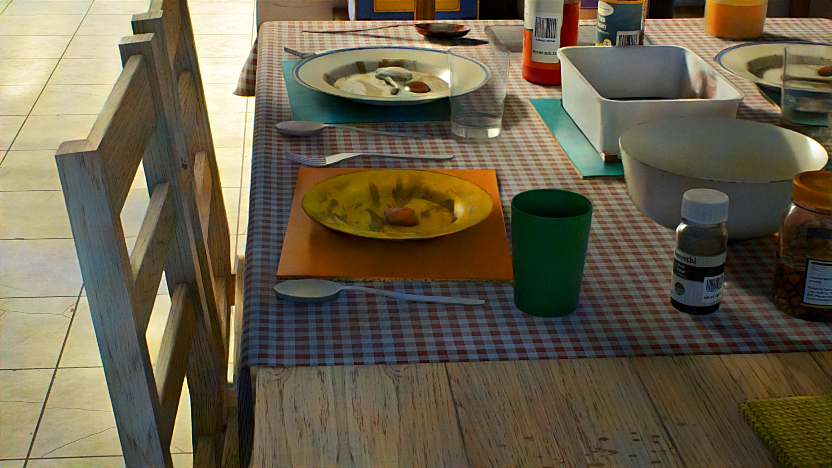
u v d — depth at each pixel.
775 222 1.258
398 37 2.043
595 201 1.414
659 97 1.720
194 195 1.580
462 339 1.114
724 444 0.968
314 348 1.094
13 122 4.046
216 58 4.757
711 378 1.059
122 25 5.178
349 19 3.420
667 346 1.108
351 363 1.071
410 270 1.229
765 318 1.160
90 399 2.514
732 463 0.945
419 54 1.855
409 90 1.742
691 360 1.087
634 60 1.702
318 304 1.171
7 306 2.876
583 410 1.010
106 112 1.219
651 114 1.487
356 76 1.802
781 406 0.996
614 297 1.194
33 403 2.497
